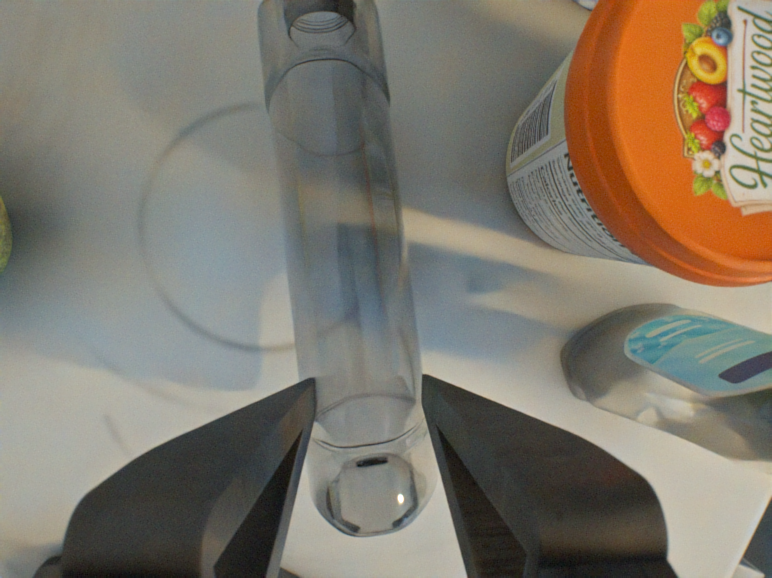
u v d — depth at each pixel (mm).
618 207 146
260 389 248
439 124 247
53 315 238
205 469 78
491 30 247
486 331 255
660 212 138
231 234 243
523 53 249
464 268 252
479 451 91
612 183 143
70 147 234
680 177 142
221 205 241
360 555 257
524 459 81
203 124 239
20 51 230
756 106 142
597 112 140
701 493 270
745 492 272
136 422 244
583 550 66
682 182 142
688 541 271
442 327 253
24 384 239
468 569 102
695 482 269
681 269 150
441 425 120
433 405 128
